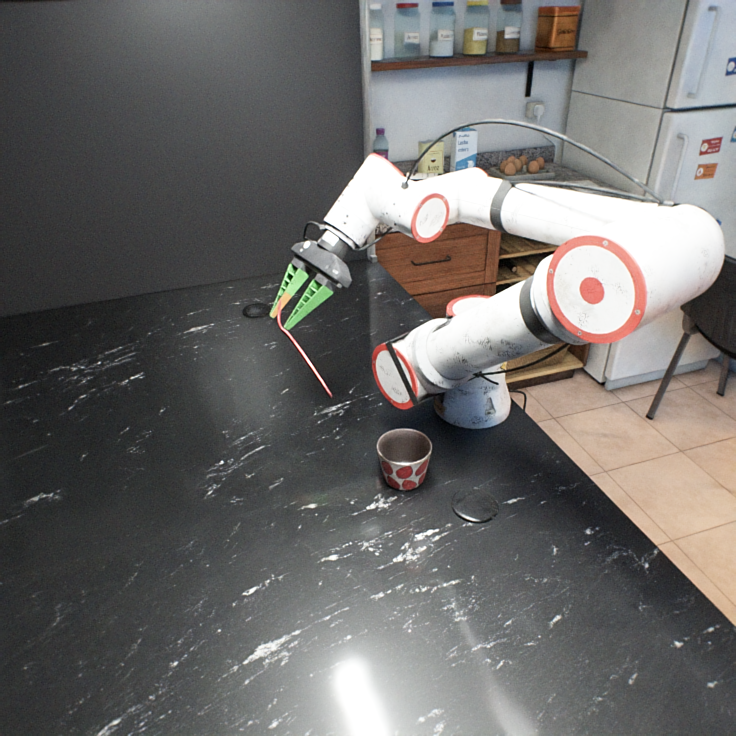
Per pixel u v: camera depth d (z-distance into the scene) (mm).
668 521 2014
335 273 941
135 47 1340
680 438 2383
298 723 655
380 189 931
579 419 2505
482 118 2478
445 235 2096
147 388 1233
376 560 842
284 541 876
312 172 1623
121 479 999
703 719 648
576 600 778
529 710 661
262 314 1497
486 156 2548
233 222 1618
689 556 1888
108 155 1431
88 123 1383
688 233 608
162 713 668
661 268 571
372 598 789
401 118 2373
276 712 666
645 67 2072
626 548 849
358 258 1805
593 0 2255
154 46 1352
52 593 808
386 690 684
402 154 2451
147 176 1485
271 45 1432
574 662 707
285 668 709
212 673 706
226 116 1478
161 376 1271
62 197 1443
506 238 2568
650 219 612
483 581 807
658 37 1994
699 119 2034
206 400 1190
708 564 1860
